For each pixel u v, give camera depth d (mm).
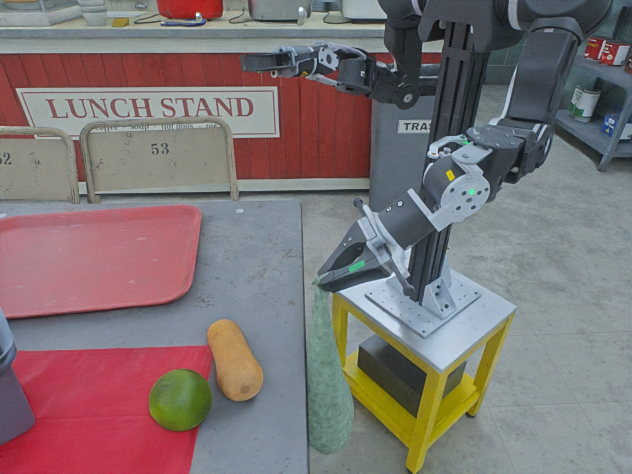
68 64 2086
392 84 923
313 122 2318
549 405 1400
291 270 781
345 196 2563
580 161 3018
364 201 2514
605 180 2772
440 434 1183
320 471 1217
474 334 1017
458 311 1067
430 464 1237
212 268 784
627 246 2156
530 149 561
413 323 1031
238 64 2127
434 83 1886
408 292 454
